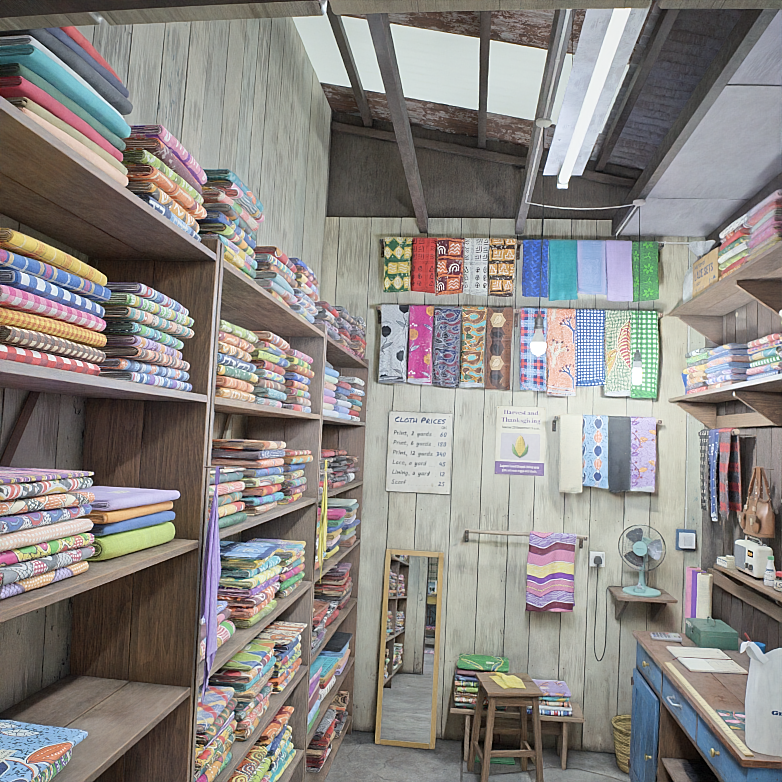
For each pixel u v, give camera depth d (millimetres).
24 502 1034
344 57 3608
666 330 4076
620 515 4028
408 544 4156
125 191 1240
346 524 3814
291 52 3453
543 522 4074
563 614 4021
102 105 1159
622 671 3957
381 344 4162
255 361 2215
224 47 2560
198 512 1655
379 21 2101
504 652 4043
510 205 4280
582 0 393
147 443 1683
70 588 1110
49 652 1605
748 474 3490
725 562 3358
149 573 1658
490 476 4133
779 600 2719
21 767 1061
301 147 3737
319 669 3196
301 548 2710
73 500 1147
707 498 3976
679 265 4096
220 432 2693
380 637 4134
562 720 3730
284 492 2579
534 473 4100
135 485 1678
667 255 4108
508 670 3803
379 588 4157
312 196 4026
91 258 1711
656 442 4035
